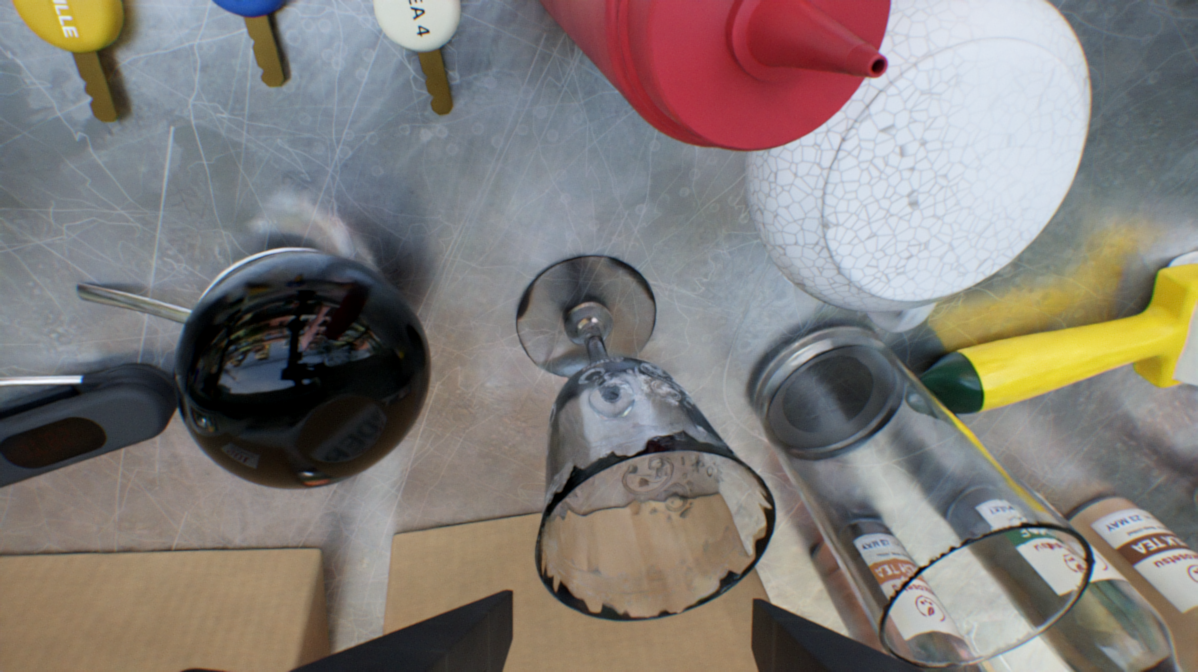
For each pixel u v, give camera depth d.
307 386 0.239
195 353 0.239
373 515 0.397
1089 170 0.347
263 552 0.393
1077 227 0.364
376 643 0.103
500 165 0.301
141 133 0.273
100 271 0.299
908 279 0.266
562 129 0.296
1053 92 0.234
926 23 0.226
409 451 0.376
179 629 0.347
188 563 0.380
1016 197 0.253
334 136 0.284
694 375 0.378
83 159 0.275
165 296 0.309
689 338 0.364
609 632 0.342
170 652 0.336
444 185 0.302
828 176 0.241
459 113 0.287
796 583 0.491
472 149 0.295
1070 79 0.234
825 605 0.510
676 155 0.310
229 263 0.306
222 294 0.247
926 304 0.288
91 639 0.337
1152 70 0.323
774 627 0.120
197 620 0.352
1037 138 0.241
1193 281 0.355
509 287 0.333
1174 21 0.312
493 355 0.352
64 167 0.275
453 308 0.334
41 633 0.336
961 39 0.225
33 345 0.312
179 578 0.371
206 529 0.384
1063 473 0.470
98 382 0.314
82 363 0.320
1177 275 0.361
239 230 0.299
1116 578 0.390
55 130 0.268
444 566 0.382
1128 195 0.358
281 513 0.386
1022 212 0.257
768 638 0.123
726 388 0.386
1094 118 0.332
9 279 0.295
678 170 0.314
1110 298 0.393
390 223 0.307
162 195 0.286
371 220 0.305
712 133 0.128
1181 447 0.474
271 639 0.348
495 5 0.267
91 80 0.254
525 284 0.333
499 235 0.318
